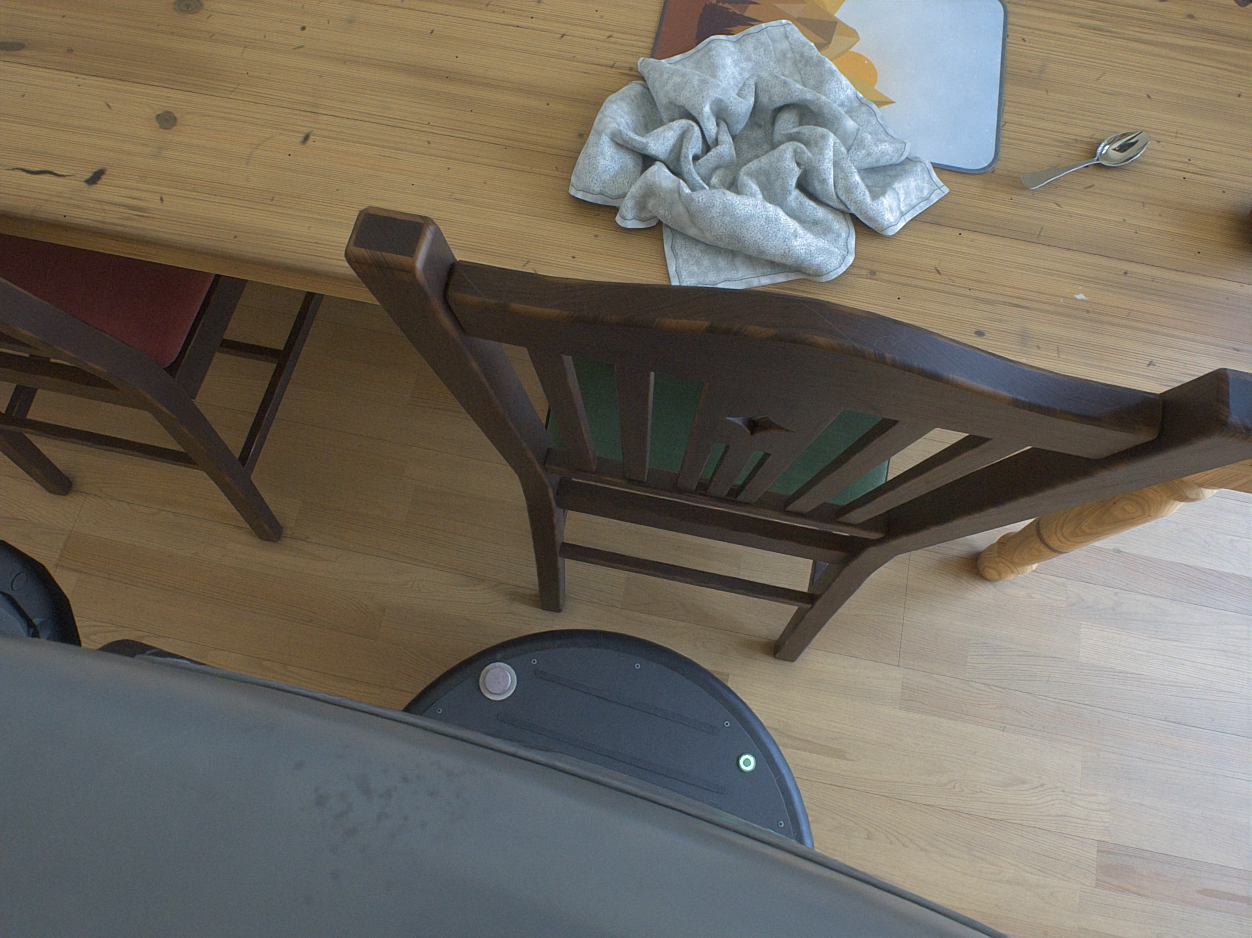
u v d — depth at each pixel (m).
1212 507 1.496
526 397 0.710
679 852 0.094
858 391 0.432
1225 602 1.442
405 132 0.819
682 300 0.400
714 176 0.776
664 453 1.021
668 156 0.774
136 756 0.091
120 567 1.446
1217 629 1.427
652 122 0.819
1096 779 1.349
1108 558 1.465
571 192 0.782
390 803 0.091
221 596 1.432
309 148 0.812
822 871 0.104
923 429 0.491
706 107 0.759
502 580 1.445
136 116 0.824
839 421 1.033
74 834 0.087
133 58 0.847
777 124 0.783
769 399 0.497
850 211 0.782
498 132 0.820
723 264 0.770
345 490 1.494
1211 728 1.375
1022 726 1.375
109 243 0.799
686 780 1.098
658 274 0.771
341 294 0.798
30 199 0.792
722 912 0.088
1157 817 1.331
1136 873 1.304
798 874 0.097
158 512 1.478
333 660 1.400
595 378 1.050
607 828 0.094
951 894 1.294
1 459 1.507
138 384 0.997
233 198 0.794
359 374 1.565
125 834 0.087
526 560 1.457
